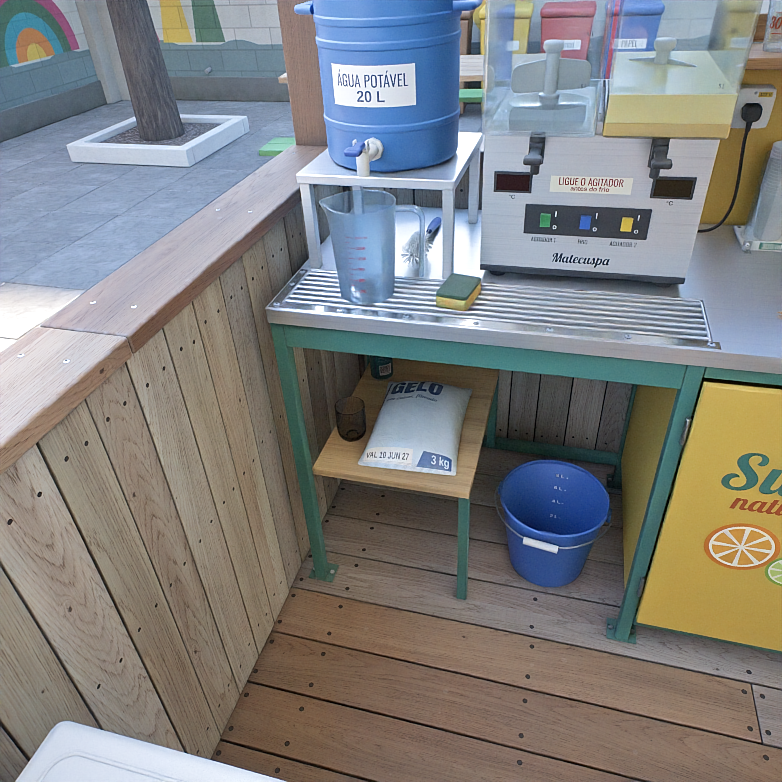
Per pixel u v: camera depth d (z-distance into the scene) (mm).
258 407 1429
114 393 953
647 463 1480
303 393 1680
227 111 6674
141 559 1067
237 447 1352
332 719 1471
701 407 1145
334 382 1909
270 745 1431
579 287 1297
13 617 819
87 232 4035
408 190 1752
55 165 5294
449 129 1283
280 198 1397
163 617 1153
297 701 1509
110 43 6984
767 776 1340
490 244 1302
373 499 2031
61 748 685
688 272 1329
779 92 1346
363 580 1780
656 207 1178
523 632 1629
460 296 1221
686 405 1171
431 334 1215
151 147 5089
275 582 1644
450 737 1427
